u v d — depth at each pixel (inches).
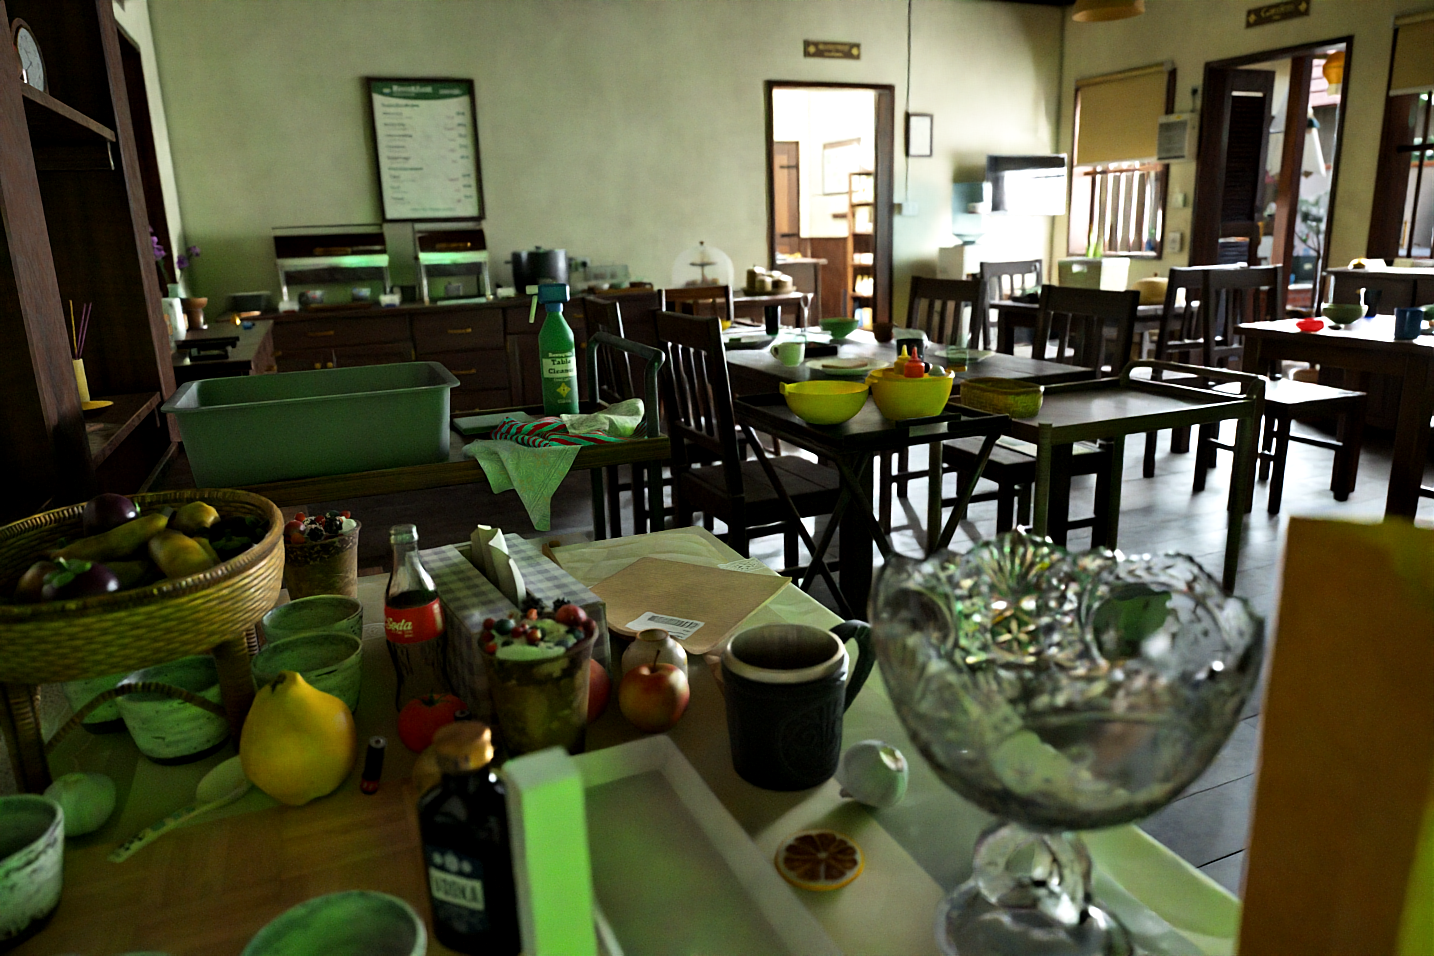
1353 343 126.24
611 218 238.30
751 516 100.62
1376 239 201.85
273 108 204.59
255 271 210.47
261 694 28.22
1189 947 21.73
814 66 249.63
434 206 221.37
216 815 28.05
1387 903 9.85
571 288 238.45
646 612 41.76
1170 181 248.80
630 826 26.21
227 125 202.01
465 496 172.56
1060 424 79.33
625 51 230.32
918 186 269.59
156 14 192.60
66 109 66.86
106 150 82.73
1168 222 251.14
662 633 34.59
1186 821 73.37
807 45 247.32
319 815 27.86
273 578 30.90
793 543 121.27
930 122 265.94
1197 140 238.77
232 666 29.39
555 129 228.23
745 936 21.97
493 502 168.04
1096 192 277.96
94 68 82.04
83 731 33.10
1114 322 173.05
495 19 217.55
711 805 25.97
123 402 83.78
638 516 127.64
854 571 100.46
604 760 28.45
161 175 183.07
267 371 128.58
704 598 43.09
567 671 28.11
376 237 203.76
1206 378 156.35
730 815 25.13
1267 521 144.02
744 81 243.34
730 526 100.24
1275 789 12.80
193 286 206.45
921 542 139.83
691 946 21.71
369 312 197.82
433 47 213.94
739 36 240.18
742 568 47.38
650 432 63.52
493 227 227.92
